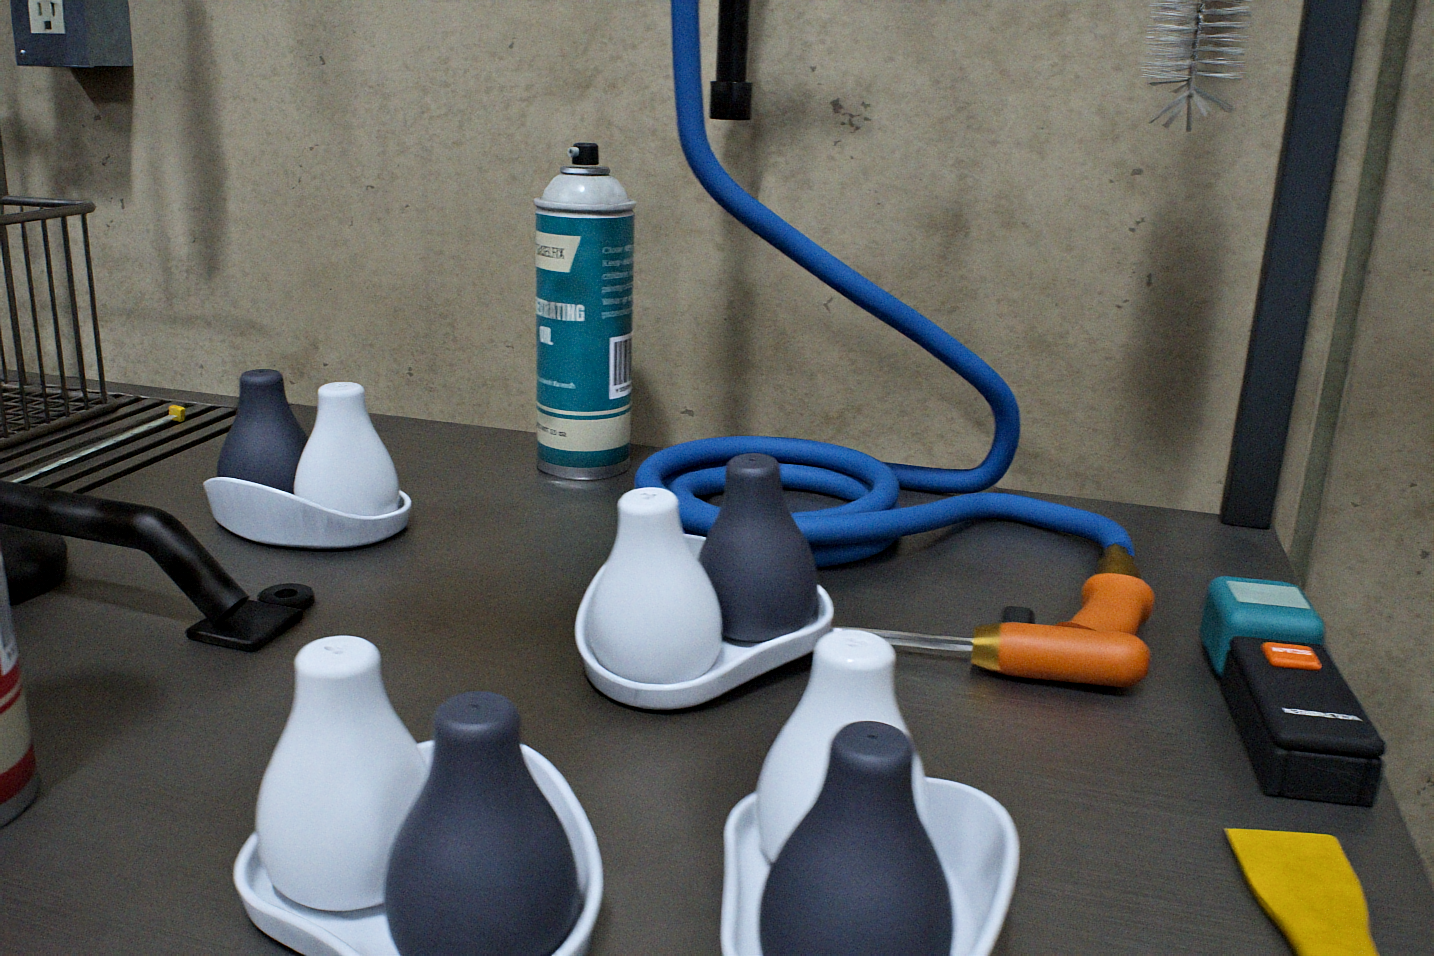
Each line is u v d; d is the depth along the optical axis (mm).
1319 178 724
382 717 394
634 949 393
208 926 394
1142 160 799
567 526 753
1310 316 798
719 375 922
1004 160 822
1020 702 561
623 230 798
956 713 549
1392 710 859
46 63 941
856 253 868
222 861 427
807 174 861
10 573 611
